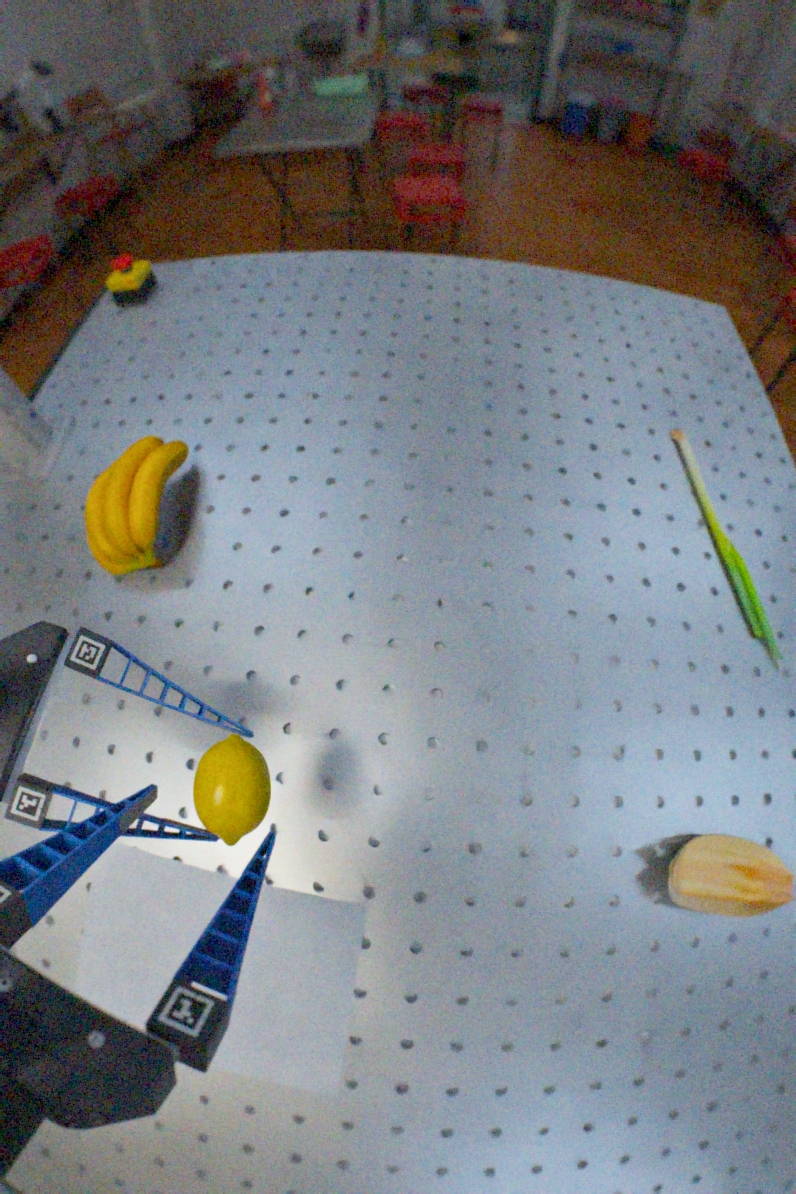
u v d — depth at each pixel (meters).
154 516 0.463
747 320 2.027
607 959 0.378
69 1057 0.100
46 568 0.519
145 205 2.483
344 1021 0.360
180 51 2.478
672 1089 0.323
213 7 2.144
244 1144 0.307
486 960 0.382
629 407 0.615
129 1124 0.304
